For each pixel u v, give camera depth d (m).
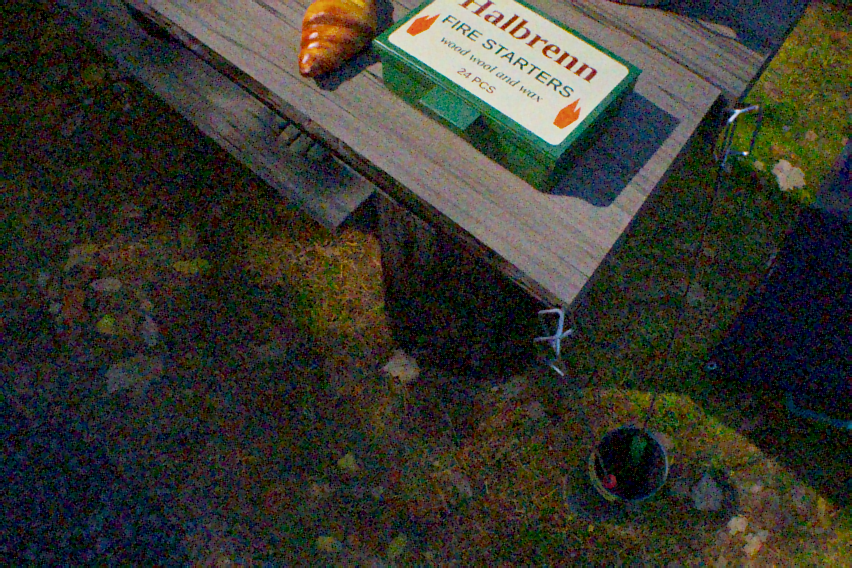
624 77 0.542
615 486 1.016
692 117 0.600
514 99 0.526
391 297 1.180
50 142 1.504
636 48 0.634
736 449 1.258
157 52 1.203
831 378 1.155
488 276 0.946
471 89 0.529
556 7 0.654
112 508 1.160
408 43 0.548
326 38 0.581
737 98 0.616
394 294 1.147
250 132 1.127
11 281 1.346
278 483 1.199
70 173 1.467
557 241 0.538
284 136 1.099
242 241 1.410
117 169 1.476
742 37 0.650
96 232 1.406
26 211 1.423
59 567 1.111
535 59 0.546
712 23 0.657
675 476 1.233
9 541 1.124
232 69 0.613
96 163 1.481
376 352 1.316
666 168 0.574
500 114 0.519
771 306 1.344
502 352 1.194
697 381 1.318
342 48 0.589
